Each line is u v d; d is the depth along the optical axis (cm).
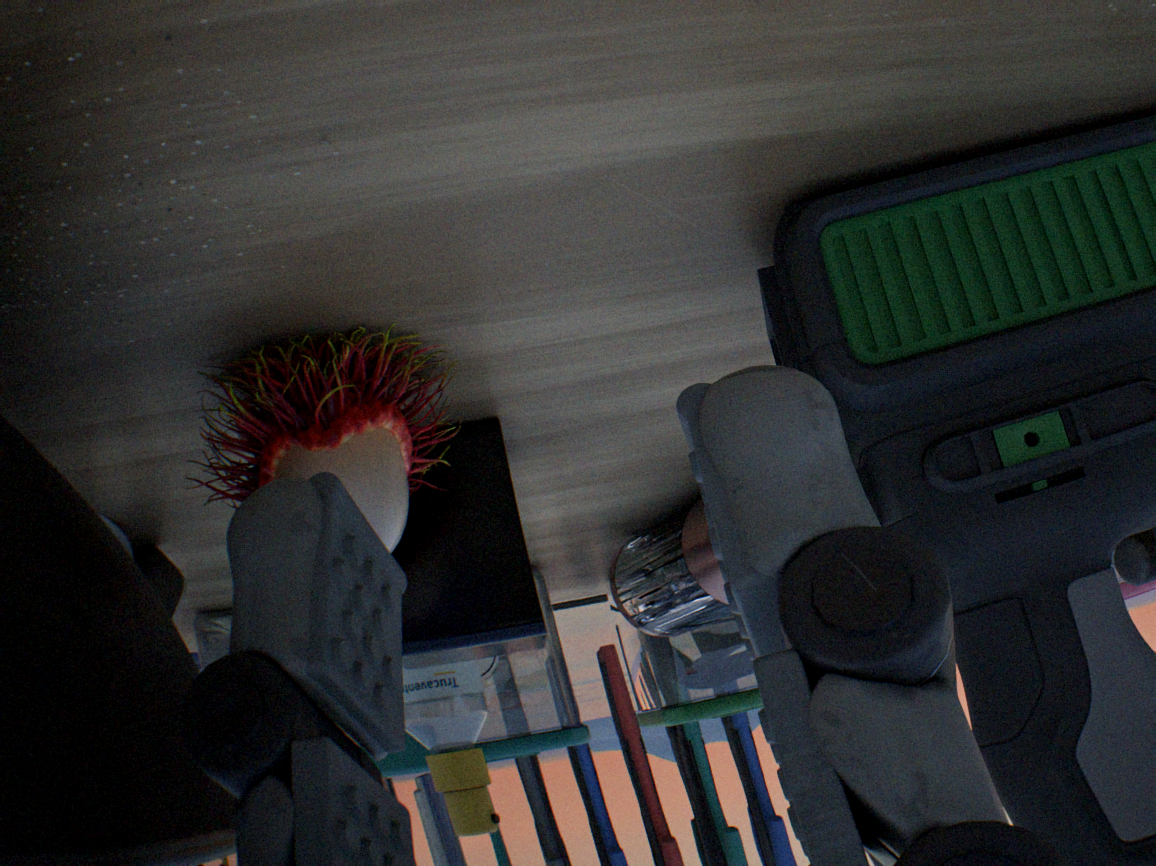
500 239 18.7
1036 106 19.9
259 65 12.1
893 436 19.4
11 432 11.7
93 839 7.6
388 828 7.7
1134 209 20.6
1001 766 19.0
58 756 7.8
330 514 9.1
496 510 26.9
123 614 11.2
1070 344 19.7
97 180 12.7
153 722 10.4
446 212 17.2
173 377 19.6
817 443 9.3
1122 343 20.1
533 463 33.6
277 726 7.3
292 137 13.8
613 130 16.5
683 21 14.4
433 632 25.2
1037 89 19.3
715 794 305.1
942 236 20.3
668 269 22.2
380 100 13.8
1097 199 20.6
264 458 19.8
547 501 39.3
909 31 16.3
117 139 12.1
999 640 19.6
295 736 7.4
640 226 19.9
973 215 20.4
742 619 8.8
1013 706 19.1
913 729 7.5
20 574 8.9
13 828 6.4
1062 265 20.1
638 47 14.7
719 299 24.6
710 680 62.3
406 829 8.1
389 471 20.7
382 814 7.7
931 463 18.8
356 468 20.0
